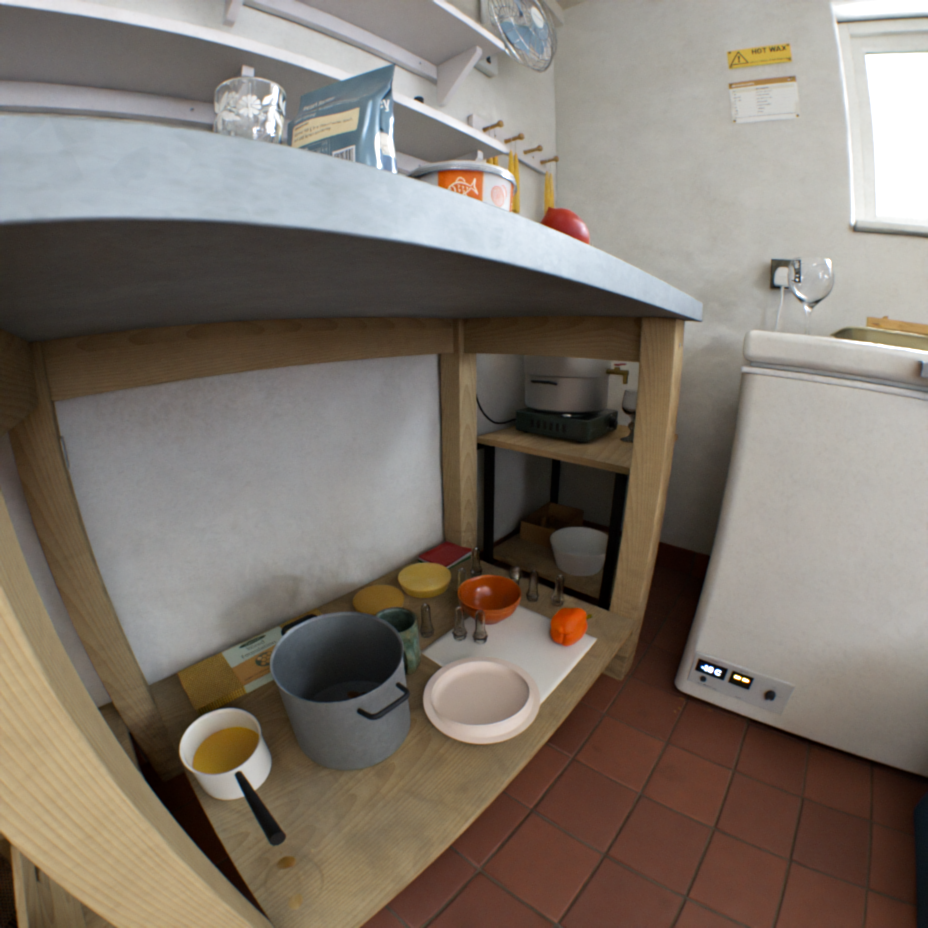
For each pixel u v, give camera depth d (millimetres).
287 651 617
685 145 1050
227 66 434
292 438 847
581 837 586
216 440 722
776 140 872
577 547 1377
